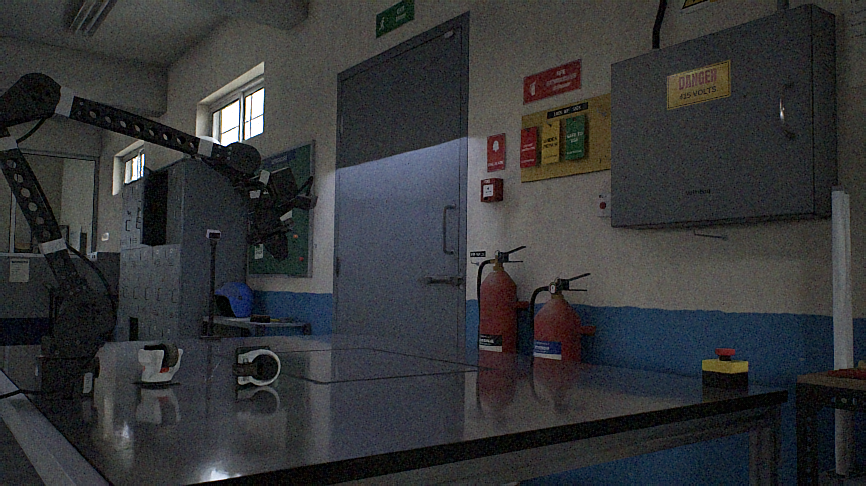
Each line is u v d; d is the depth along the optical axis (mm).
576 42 2525
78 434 949
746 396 1371
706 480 2038
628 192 2143
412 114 3368
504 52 2843
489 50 2920
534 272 2649
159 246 5169
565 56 2567
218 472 772
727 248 2016
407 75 3418
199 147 1419
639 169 2113
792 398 1848
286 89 4583
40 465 918
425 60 3298
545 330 2348
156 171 5322
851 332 1657
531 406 1218
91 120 1294
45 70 6287
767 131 1795
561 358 2325
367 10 3764
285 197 1530
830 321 1779
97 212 9479
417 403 1231
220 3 4154
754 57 1832
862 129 1737
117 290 7436
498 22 2881
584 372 1701
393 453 877
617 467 2297
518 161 2747
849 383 1290
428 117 3258
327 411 1143
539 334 2366
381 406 1196
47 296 9098
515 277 2733
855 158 1747
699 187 1946
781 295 1883
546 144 2580
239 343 2342
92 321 1262
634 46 2315
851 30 1765
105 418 1060
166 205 5390
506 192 2796
